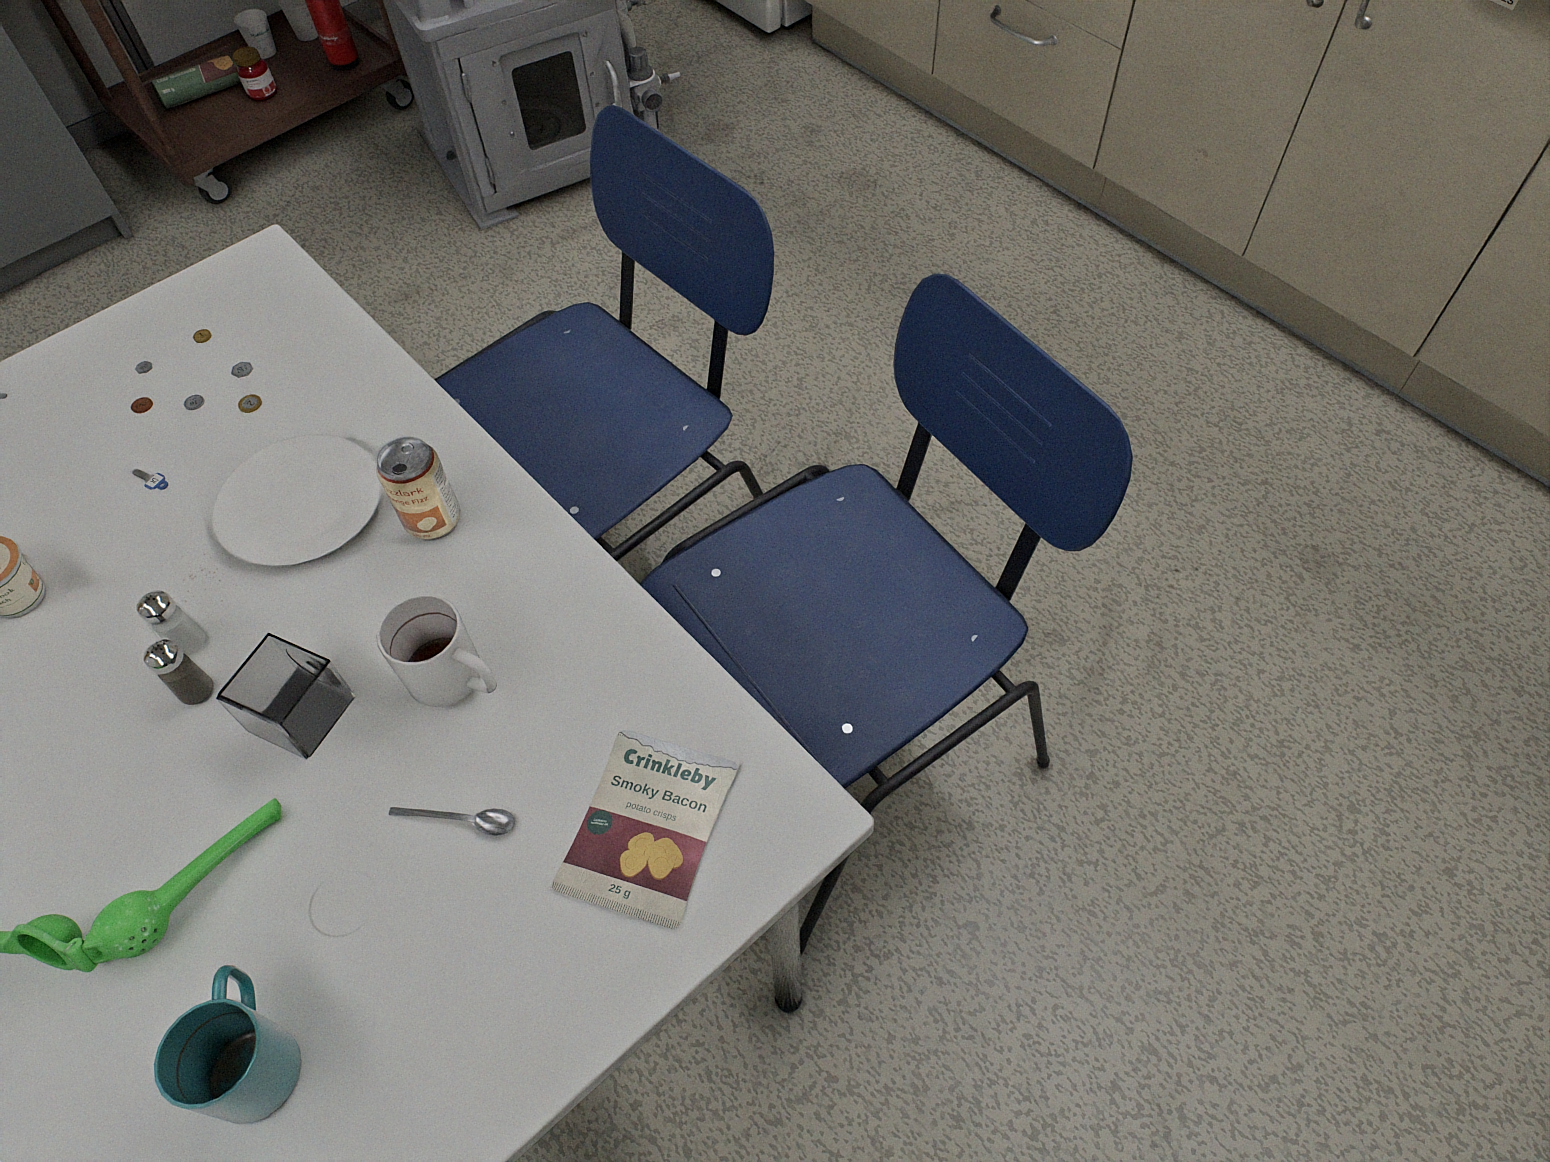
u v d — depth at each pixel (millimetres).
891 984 1693
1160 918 1743
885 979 1698
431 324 2491
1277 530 2148
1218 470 2231
